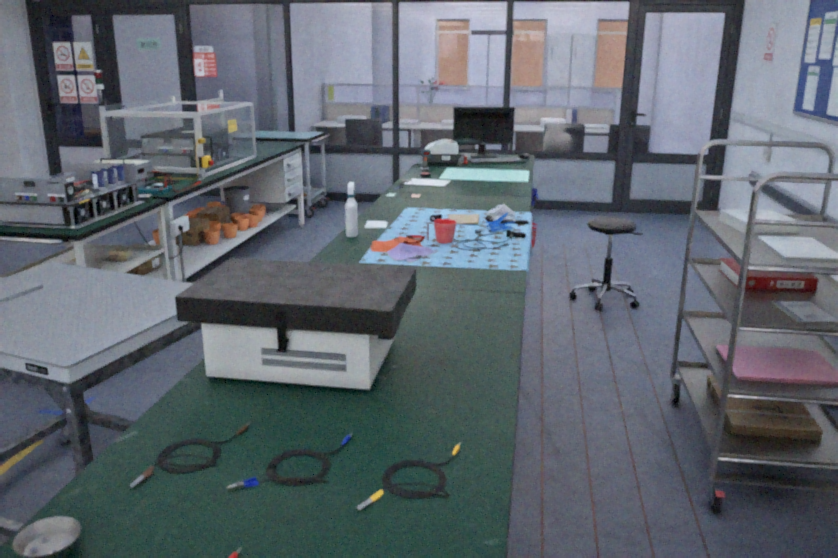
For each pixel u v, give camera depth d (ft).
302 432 5.446
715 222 10.132
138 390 11.820
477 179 15.925
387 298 6.039
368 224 11.798
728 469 9.651
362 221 12.067
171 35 25.735
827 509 8.793
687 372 11.046
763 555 7.991
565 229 22.493
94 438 10.353
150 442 5.291
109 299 8.390
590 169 24.739
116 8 25.715
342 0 24.320
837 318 8.527
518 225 11.781
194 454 5.139
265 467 4.987
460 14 39.268
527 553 8.037
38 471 9.526
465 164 18.025
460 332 7.378
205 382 6.249
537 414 11.113
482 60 39.810
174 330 7.949
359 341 5.945
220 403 5.882
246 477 4.868
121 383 12.062
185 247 17.591
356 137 26.356
